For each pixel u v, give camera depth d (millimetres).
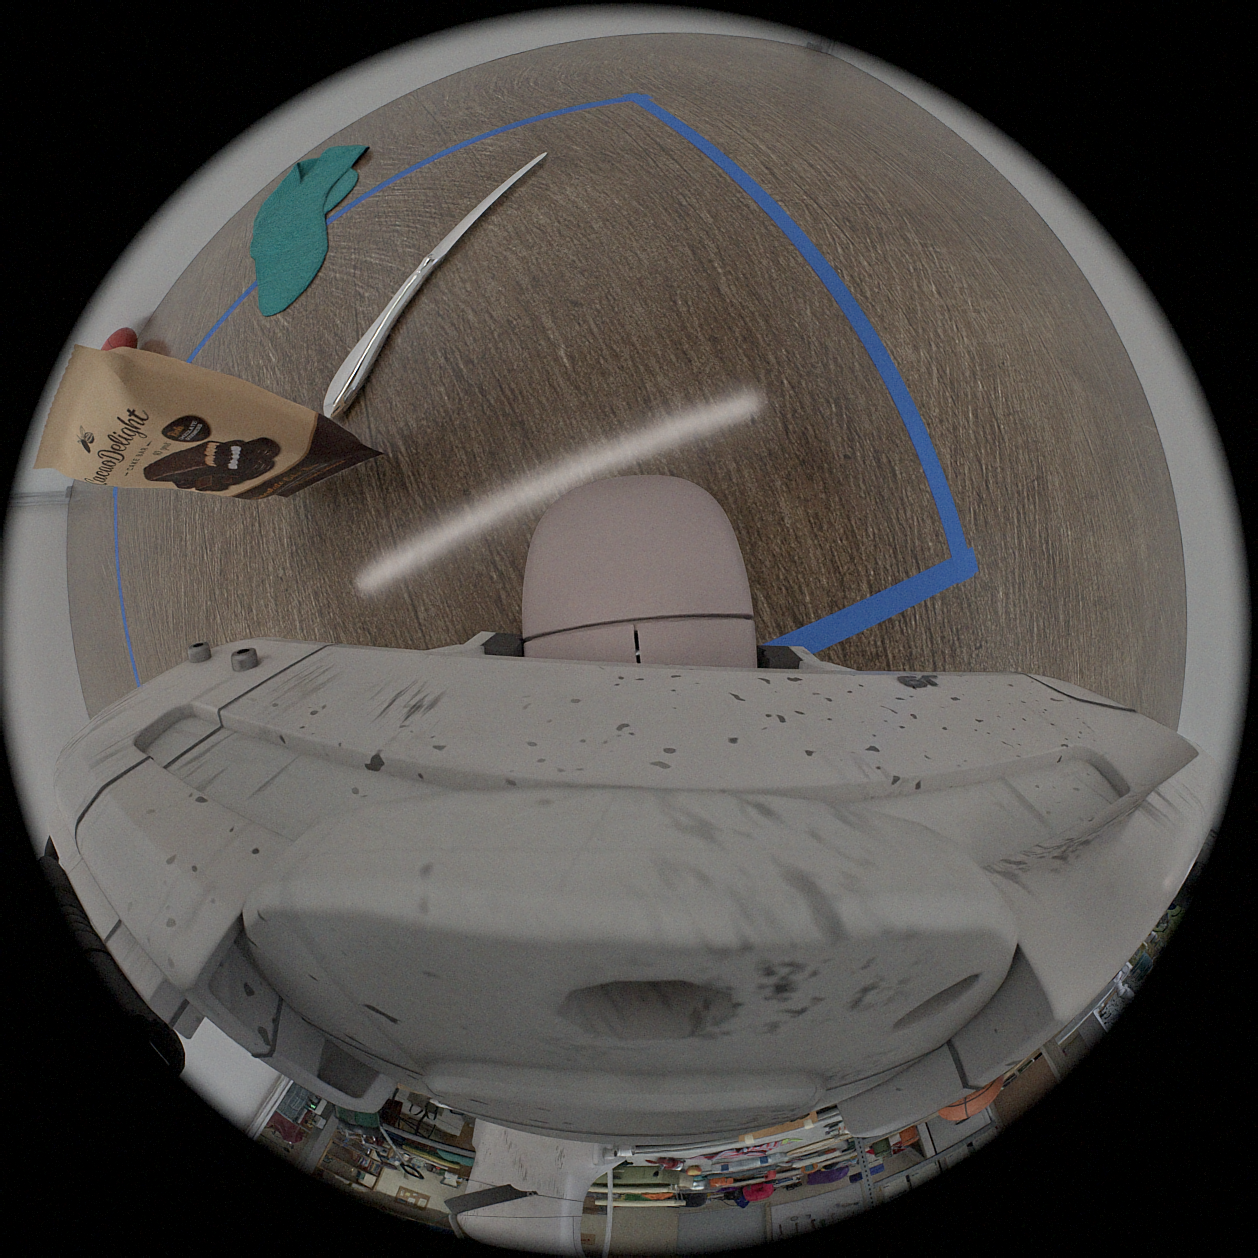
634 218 153
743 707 55
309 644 71
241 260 156
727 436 170
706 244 154
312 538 188
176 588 202
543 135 138
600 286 162
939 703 55
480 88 116
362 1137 519
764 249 152
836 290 152
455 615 188
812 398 164
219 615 200
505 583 185
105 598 219
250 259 156
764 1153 492
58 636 207
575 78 115
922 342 152
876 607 176
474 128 135
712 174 142
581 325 166
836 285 152
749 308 159
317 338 171
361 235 157
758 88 107
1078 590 162
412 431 177
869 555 173
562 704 55
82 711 252
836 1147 568
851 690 61
